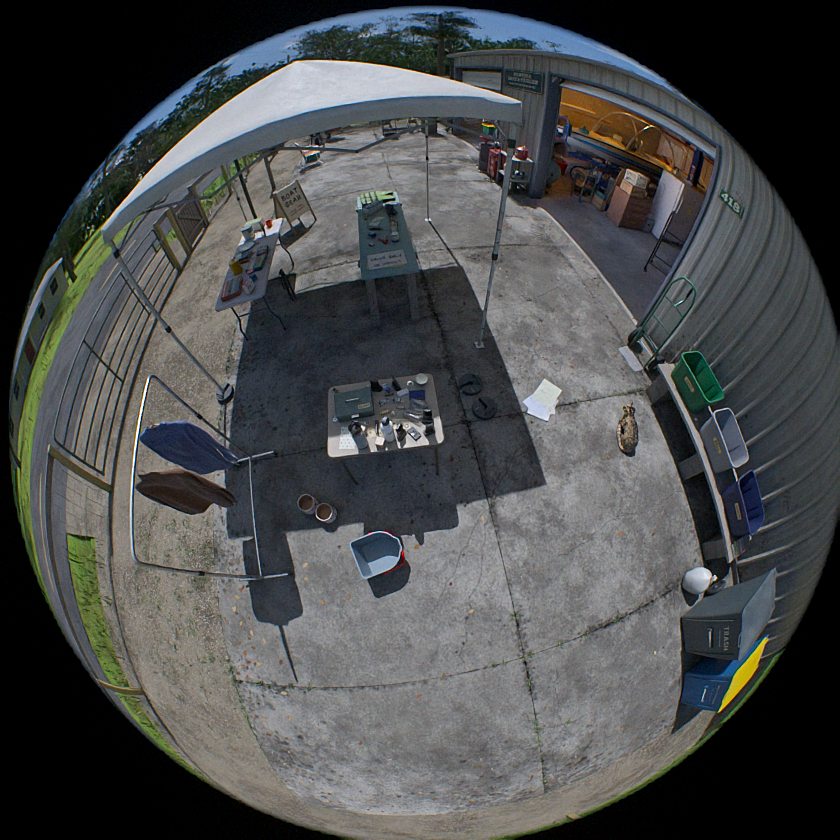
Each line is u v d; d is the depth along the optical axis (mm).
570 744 1495
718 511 1986
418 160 6085
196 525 2426
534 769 1384
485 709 1780
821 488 728
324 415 2922
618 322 3479
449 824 874
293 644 2018
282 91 1007
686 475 2504
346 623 2123
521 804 1048
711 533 2279
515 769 1415
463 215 4568
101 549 2153
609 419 2873
